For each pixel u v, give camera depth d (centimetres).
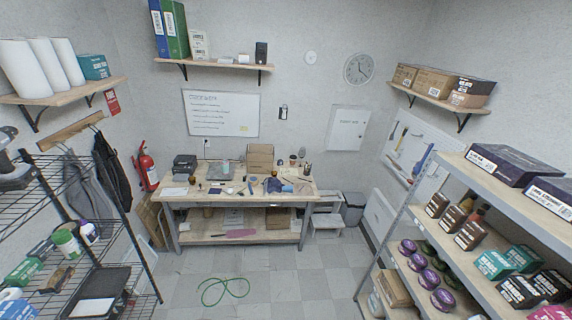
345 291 211.6
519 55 116.6
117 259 178.4
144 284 199.5
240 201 196.6
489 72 131.0
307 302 200.0
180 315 183.0
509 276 89.1
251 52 181.3
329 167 255.8
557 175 89.4
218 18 166.5
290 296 203.2
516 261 102.6
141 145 192.1
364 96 211.4
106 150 149.6
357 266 235.7
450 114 156.0
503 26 124.5
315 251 247.3
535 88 109.6
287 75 194.1
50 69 101.3
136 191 203.4
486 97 126.3
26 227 107.5
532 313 83.1
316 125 224.0
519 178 89.3
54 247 111.6
